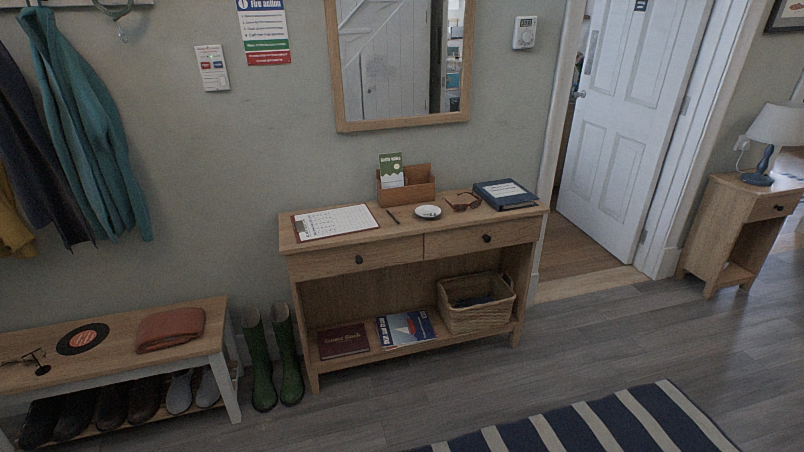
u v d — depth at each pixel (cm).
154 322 158.6
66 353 152.9
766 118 200.1
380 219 164.1
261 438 171.3
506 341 216.1
